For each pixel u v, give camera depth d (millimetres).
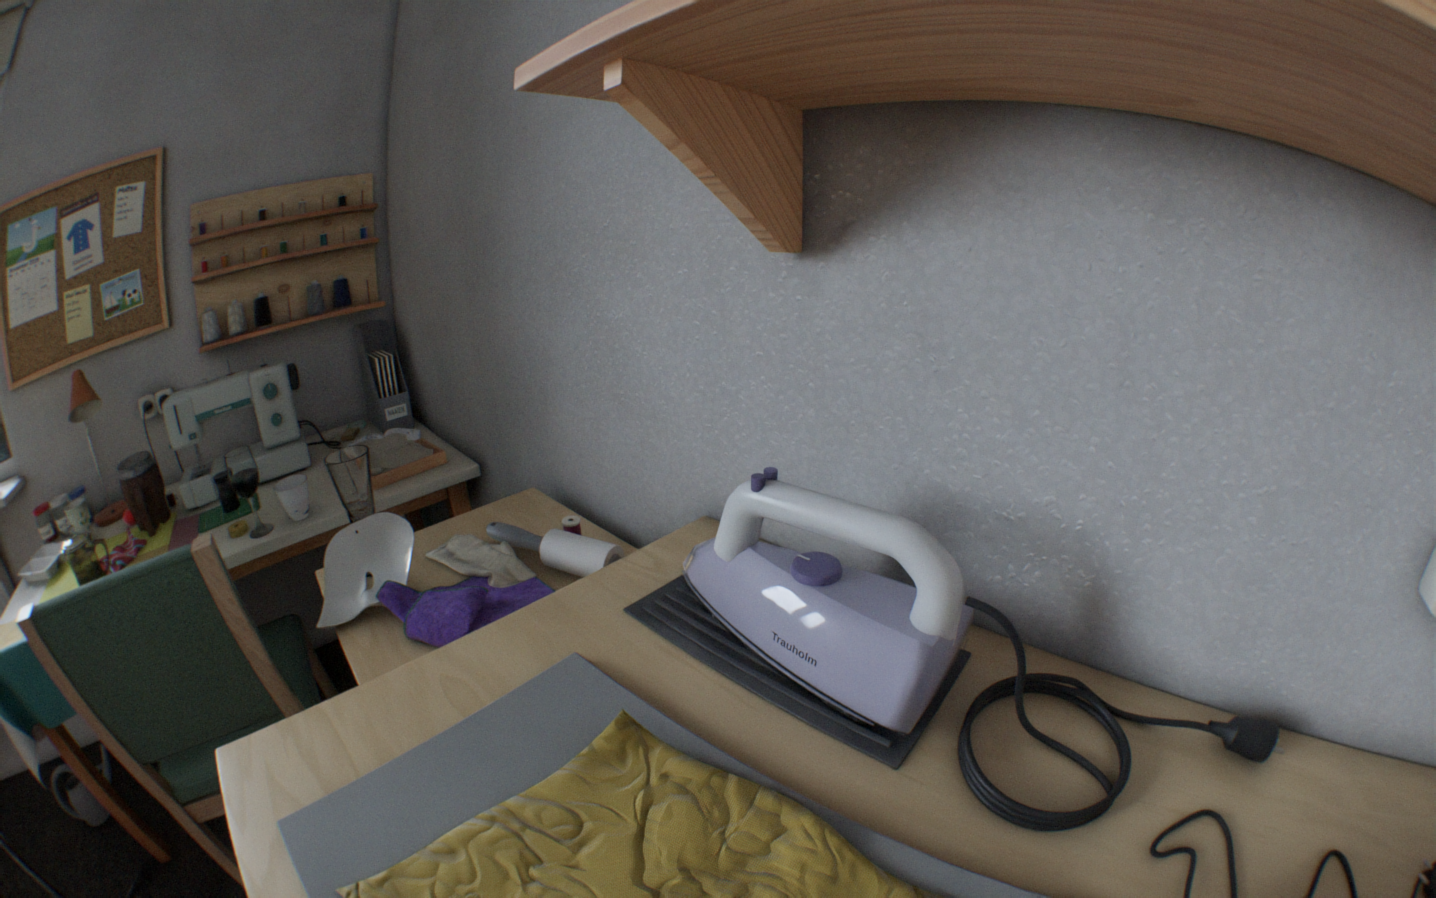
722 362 587
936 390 433
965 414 421
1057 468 376
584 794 282
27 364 450
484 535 749
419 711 345
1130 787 252
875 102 373
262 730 278
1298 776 182
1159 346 294
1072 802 257
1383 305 142
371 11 1000
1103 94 233
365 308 1292
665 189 568
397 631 529
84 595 293
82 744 553
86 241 549
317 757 274
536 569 675
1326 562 211
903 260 417
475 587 575
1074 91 246
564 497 926
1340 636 197
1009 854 233
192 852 538
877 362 464
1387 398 154
